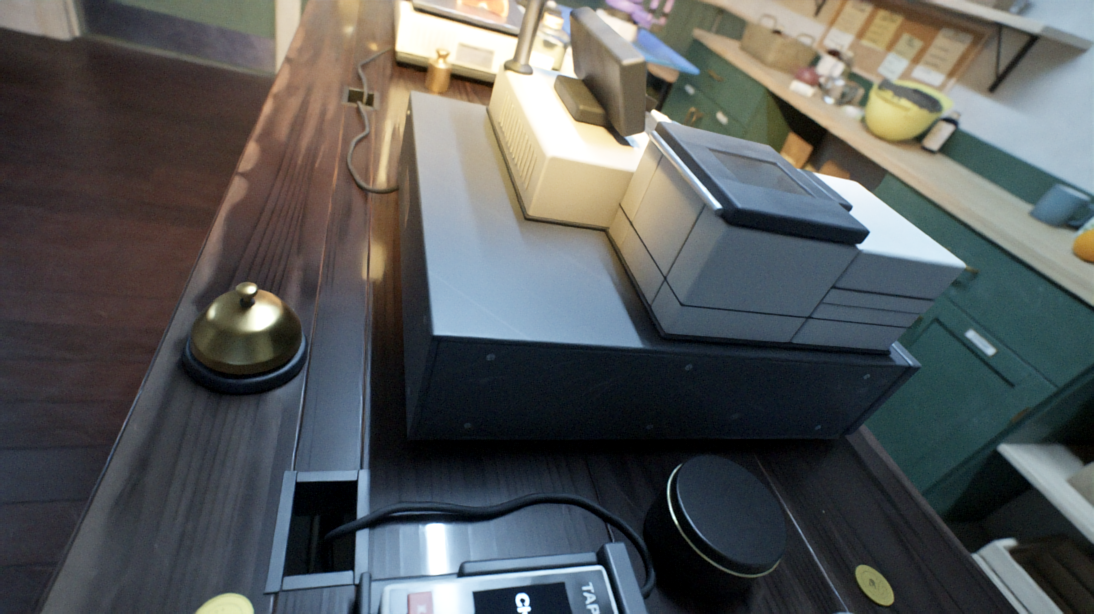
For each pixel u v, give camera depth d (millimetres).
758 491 378
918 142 1997
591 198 461
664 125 413
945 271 405
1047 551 1513
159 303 1577
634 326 387
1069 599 1469
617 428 428
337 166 659
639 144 506
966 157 1856
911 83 1863
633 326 387
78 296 1517
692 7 3154
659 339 384
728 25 3135
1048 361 1259
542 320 362
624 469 428
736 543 340
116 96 2380
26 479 1136
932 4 2037
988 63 1840
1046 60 1694
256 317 376
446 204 442
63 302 1489
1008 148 1760
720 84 2471
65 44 2604
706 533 339
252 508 324
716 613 358
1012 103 1763
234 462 342
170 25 2772
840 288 396
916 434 1521
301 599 295
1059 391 1248
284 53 2855
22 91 2203
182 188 2018
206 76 2780
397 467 372
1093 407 1312
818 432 504
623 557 332
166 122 2336
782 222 338
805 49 2341
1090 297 1195
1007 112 1773
